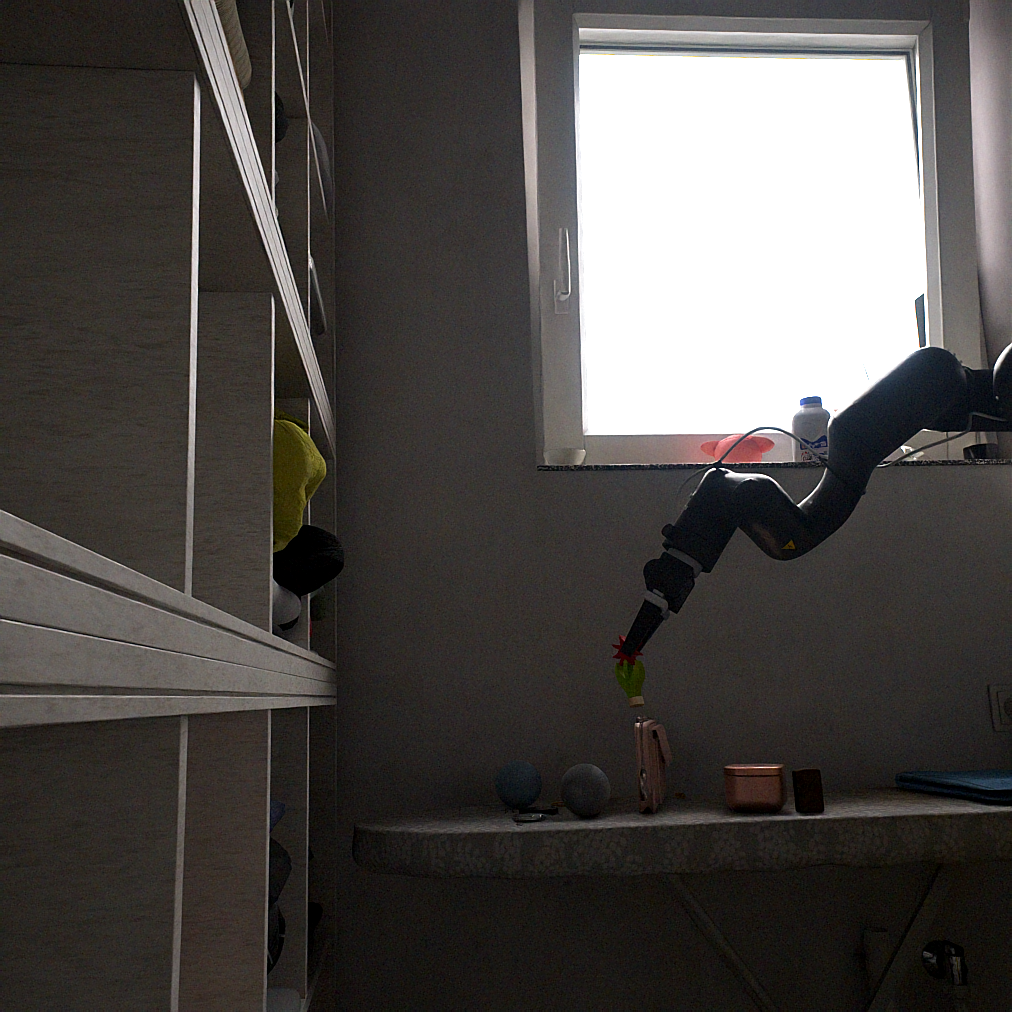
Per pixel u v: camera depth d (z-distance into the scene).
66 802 0.552
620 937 1.657
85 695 0.379
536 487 1.783
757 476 1.316
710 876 1.689
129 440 0.591
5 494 0.579
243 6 1.030
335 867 1.555
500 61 1.931
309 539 1.166
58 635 0.350
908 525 1.837
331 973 1.515
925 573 1.823
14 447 0.584
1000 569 1.838
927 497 1.851
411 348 1.809
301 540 1.167
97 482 0.585
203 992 0.859
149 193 0.620
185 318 0.608
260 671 0.809
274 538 0.963
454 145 1.890
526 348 1.830
